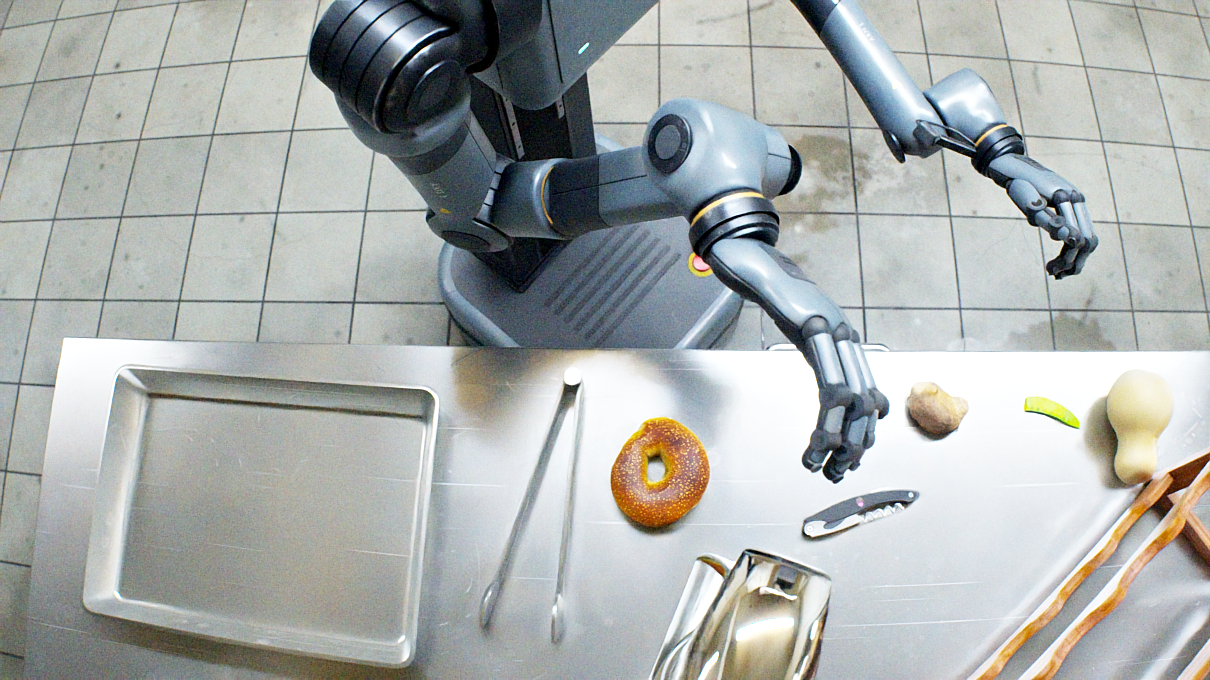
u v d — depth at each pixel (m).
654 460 0.983
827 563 0.935
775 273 0.659
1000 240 1.909
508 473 0.989
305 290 1.974
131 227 2.059
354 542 0.973
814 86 2.057
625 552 0.954
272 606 0.954
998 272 1.886
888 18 2.109
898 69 1.049
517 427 1.004
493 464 0.993
